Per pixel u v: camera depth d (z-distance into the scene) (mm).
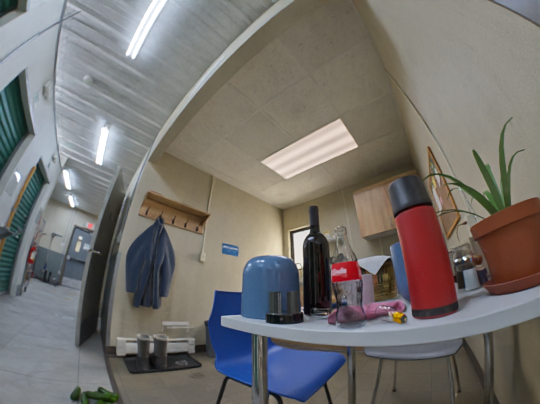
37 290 2016
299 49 1280
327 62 1369
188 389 902
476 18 177
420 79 717
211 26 1297
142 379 868
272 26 949
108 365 877
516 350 240
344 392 900
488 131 351
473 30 209
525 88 154
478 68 270
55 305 1743
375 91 1585
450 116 585
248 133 2114
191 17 1178
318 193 3405
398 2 430
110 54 1299
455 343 469
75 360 721
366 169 2747
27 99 807
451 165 810
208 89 1345
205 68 1671
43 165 1647
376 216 2388
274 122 1977
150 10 997
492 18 139
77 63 1224
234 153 2416
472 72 303
